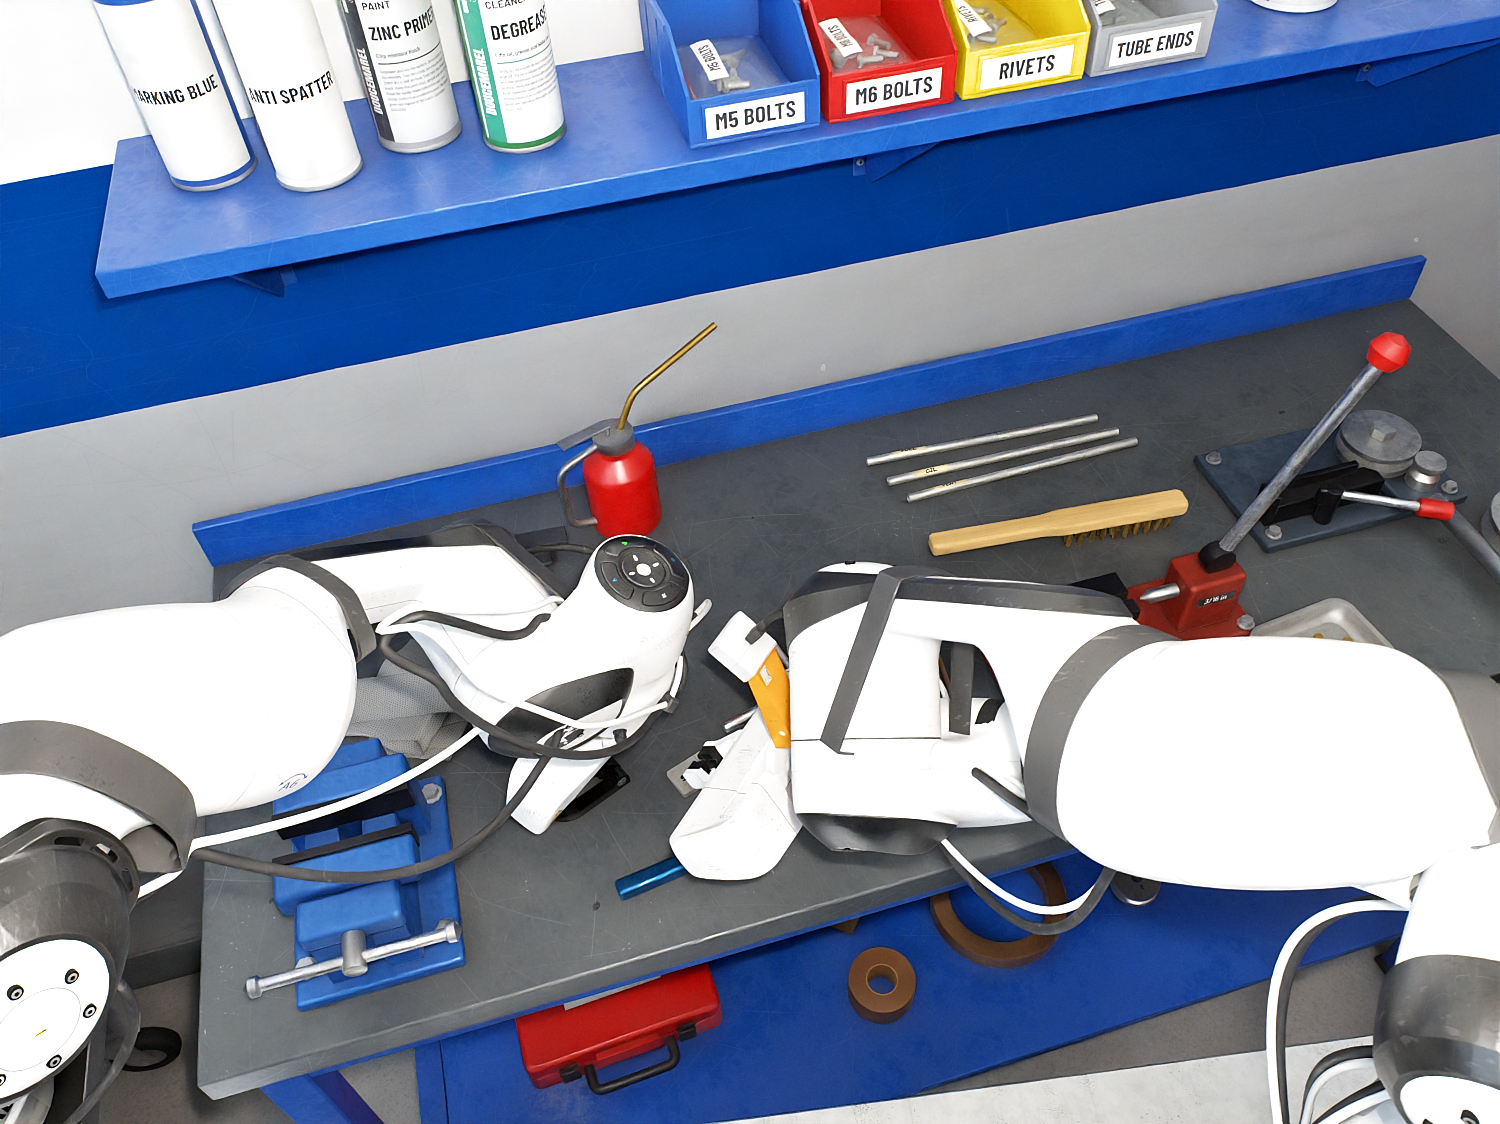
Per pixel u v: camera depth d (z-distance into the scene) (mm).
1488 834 433
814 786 721
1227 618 1163
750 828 849
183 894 1747
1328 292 1477
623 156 909
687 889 1017
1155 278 1411
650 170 895
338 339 1164
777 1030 1585
